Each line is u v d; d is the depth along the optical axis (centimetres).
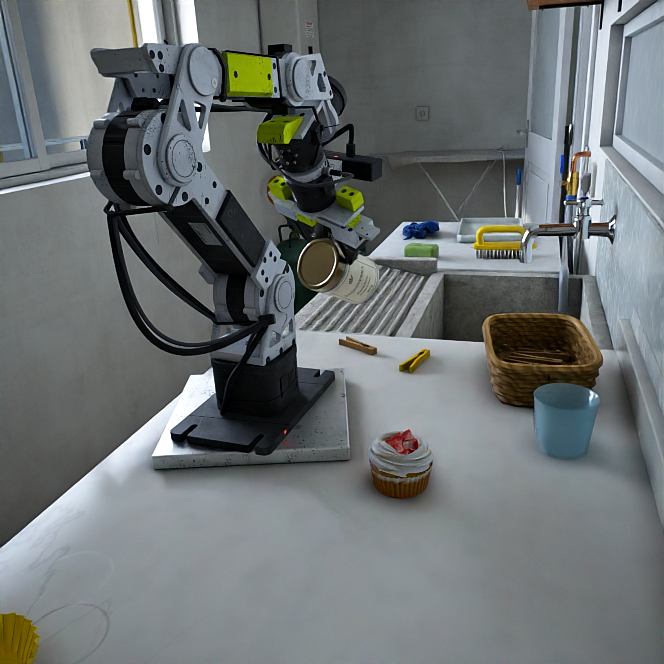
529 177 367.6
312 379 85.2
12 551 59.3
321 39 437.7
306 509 63.1
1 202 189.5
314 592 52.6
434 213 456.4
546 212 320.7
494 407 81.1
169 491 67.2
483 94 420.0
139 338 260.6
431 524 60.0
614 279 113.7
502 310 157.6
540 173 337.6
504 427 76.3
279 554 57.1
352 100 445.8
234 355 74.7
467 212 449.4
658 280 73.9
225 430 73.3
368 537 58.7
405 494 63.8
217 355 75.9
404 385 88.5
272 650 47.3
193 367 304.2
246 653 47.2
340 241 88.6
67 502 66.2
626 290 98.4
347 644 47.5
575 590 51.4
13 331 196.8
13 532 201.6
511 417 78.5
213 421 75.4
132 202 57.9
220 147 316.9
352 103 446.5
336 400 81.2
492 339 94.3
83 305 226.8
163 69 54.4
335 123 83.1
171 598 52.7
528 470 67.6
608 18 160.3
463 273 158.1
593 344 83.2
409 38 421.3
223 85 60.8
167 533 60.7
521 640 47.0
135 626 50.1
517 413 79.4
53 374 214.5
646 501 61.7
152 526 61.8
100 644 48.6
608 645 46.2
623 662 44.8
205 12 295.4
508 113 419.6
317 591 52.7
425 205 456.3
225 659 46.7
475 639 47.3
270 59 67.7
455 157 400.0
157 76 62.0
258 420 75.1
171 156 55.0
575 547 56.1
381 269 158.9
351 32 430.5
